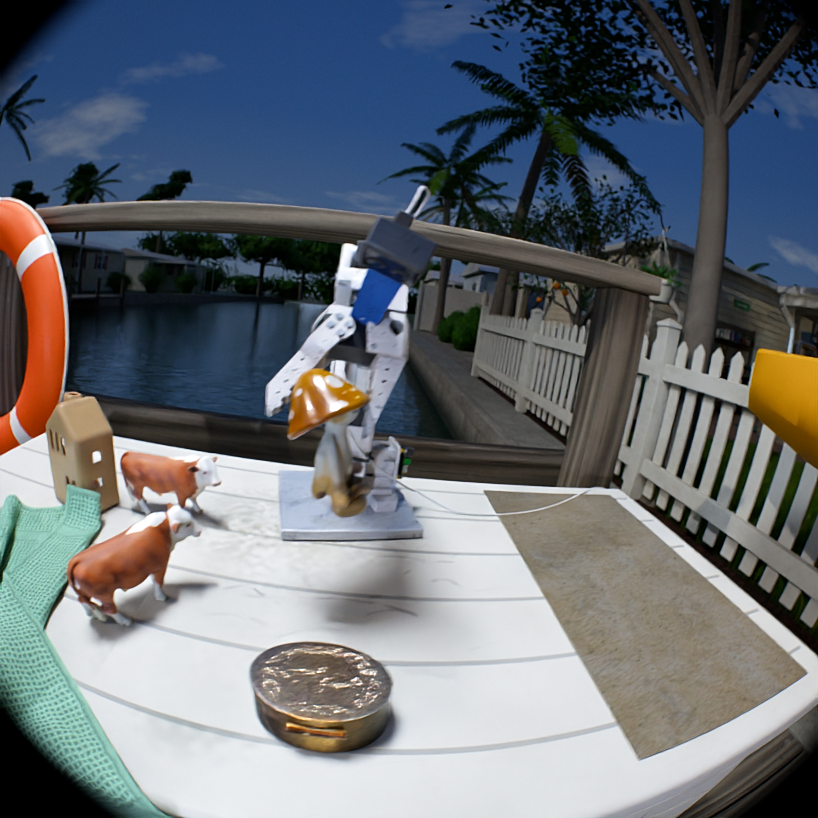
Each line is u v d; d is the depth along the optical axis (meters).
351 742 0.189
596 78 3.509
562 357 3.287
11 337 0.599
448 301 15.739
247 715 0.201
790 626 0.934
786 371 0.708
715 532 1.475
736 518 1.337
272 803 0.139
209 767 0.150
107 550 0.233
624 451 2.238
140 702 0.177
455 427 4.685
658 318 6.098
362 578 0.386
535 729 0.222
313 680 0.207
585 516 0.583
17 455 0.414
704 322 1.852
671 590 0.394
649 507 2.009
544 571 0.431
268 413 0.286
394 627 0.323
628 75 3.358
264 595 0.330
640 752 0.187
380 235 0.248
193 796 0.124
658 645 0.304
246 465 0.597
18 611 0.177
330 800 0.151
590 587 0.403
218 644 0.257
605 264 0.704
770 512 1.197
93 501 0.345
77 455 0.335
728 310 6.263
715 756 0.166
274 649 0.225
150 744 0.148
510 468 0.886
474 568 0.431
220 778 0.145
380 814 0.147
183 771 0.139
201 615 0.282
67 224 0.567
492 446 0.886
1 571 0.212
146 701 0.180
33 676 0.138
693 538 1.652
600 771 0.178
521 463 0.887
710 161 1.755
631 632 0.326
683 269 5.988
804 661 0.236
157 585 0.277
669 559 0.465
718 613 0.343
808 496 1.029
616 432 0.803
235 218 0.612
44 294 0.518
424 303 15.646
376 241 0.247
